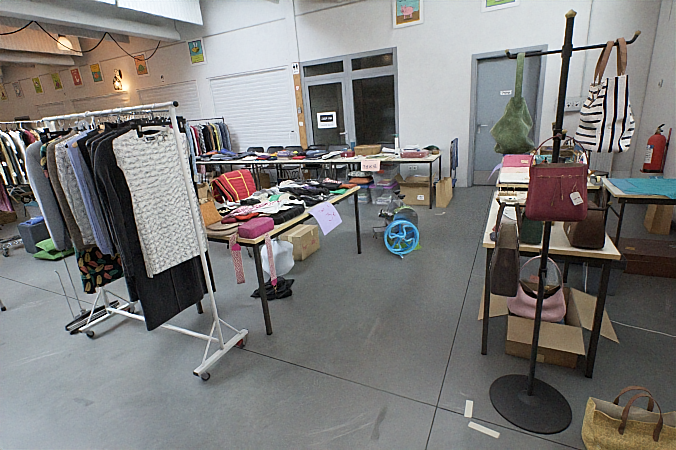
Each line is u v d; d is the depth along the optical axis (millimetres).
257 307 2846
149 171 1884
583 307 2045
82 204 2078
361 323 2519
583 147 1267
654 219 3579
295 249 3651
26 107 11774
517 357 2066
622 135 1155
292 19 6648
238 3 7083
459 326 2394
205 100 8236
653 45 4591
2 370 2335
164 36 7637
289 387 1984
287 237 3651
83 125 2135
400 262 3445
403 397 1851
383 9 5912
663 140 3917
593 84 1378
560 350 1777
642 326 2242
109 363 2315
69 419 1890
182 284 2241
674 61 3945
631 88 4817
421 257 3517
